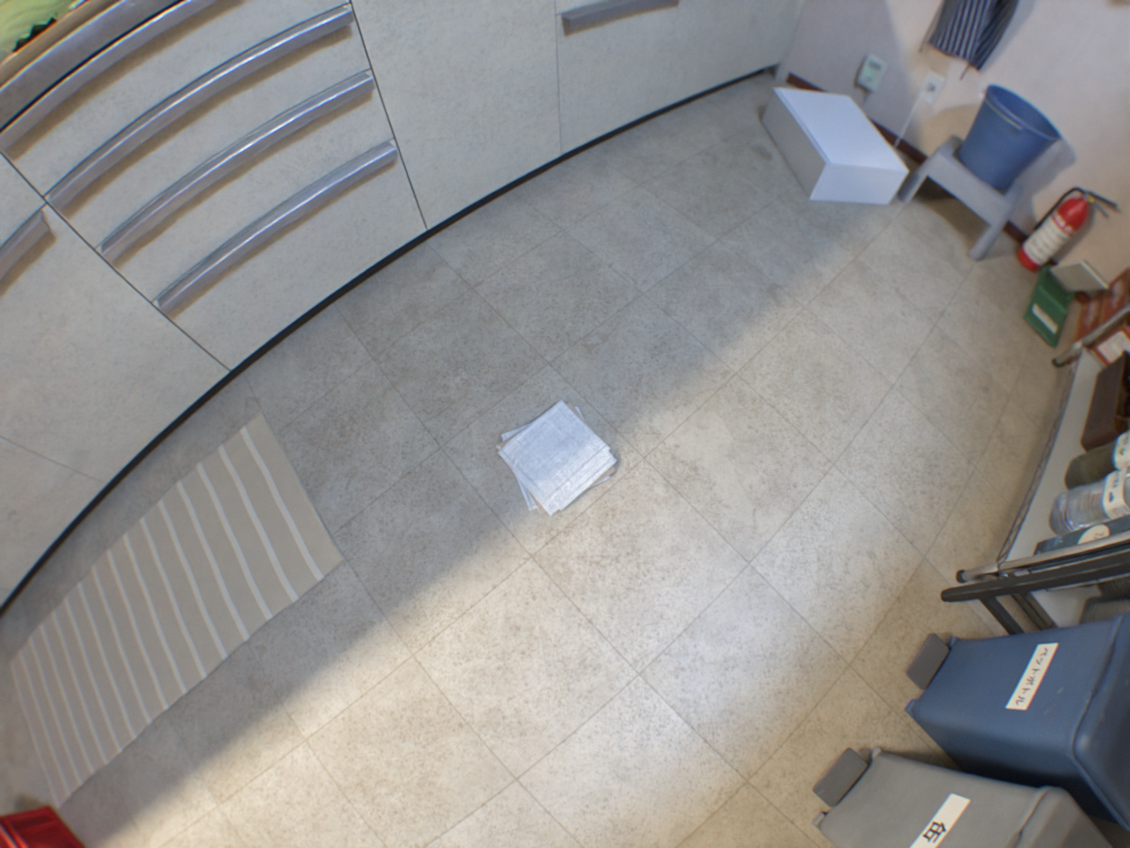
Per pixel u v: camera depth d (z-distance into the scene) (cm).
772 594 84.7
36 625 73.9
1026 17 77.9
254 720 72.4
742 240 121.6
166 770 65.1
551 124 110.9
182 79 47.4
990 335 111.0
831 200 130.4
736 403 101.3
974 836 35.9
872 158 119.2
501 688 78.0
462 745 73.4
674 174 132.8
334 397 101.8
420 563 87.2
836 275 117.5
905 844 44.4
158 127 47.9
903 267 120.0
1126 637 37.1
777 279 116.1
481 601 84.5
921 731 71.6
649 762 72.4
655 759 72.6
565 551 88.6
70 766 59.9
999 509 90.2
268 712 73.4
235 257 74.3
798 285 115.5
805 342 108.2
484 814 68.0
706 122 146.1
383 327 109.5
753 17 123.7
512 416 99.9
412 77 76.5
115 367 69.5
